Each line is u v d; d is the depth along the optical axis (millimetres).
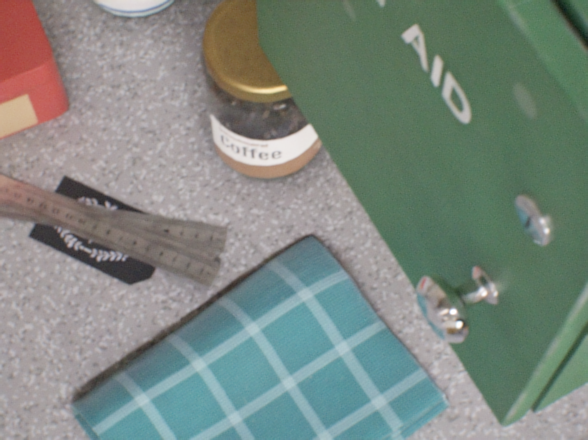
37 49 914
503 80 499
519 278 593
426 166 637
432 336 921
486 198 581
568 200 498
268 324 900
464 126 562
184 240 943
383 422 894
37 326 924
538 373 639
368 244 945
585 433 897
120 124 978
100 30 1005
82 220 945
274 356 901
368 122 691
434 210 660
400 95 621
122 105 983
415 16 552
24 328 924
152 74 992
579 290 532
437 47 546
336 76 703
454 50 530
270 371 901
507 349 661
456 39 522
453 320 618
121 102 984
